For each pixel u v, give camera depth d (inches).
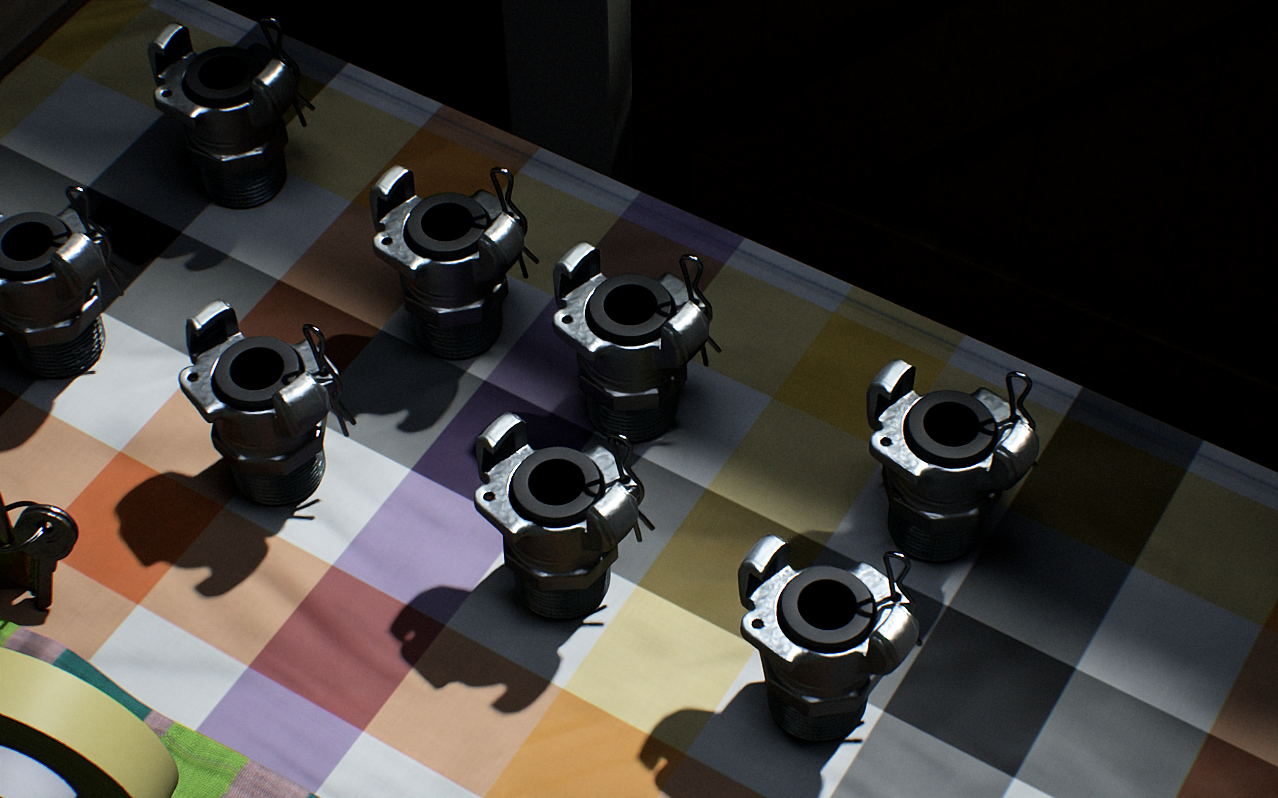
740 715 28.43
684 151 73.03
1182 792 27.69
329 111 35.26
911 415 28.49
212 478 30.84
